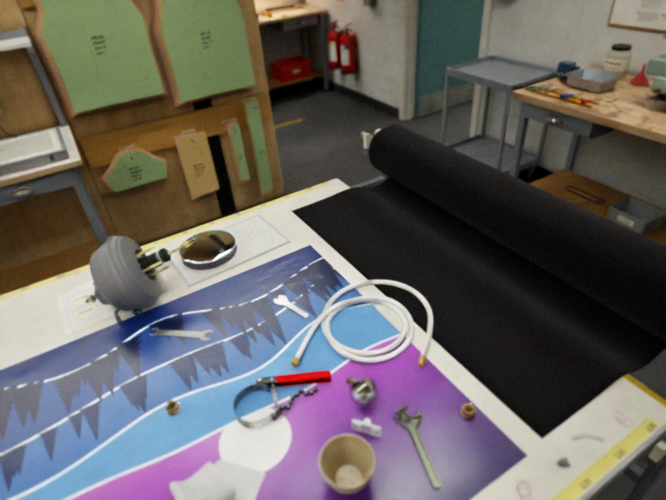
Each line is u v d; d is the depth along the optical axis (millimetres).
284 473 869
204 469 875
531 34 3104
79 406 1028
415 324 1157
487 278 1277
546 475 832
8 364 1148
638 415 913
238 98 2990
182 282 1363
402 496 819
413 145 1551
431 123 4518
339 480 846
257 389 1020
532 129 3369
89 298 1193
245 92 2995
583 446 870
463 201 1354
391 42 4379
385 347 1085
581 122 2317
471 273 1291
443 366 1045
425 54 4314
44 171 2074
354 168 3845
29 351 1179
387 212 1588
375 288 1279
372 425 903
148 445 937
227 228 1580
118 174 2715
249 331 1178
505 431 907
